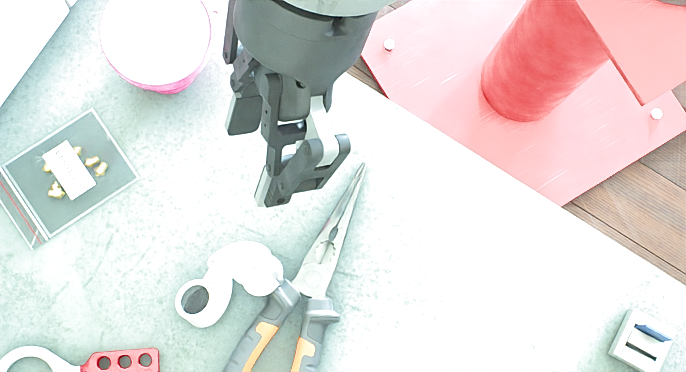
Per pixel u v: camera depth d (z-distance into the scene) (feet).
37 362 2.570
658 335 2.598
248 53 1.938
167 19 2.428
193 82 2.729
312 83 1.808
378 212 2.700
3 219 2.629
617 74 5.900
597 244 2.726
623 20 3.461
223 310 2.574
